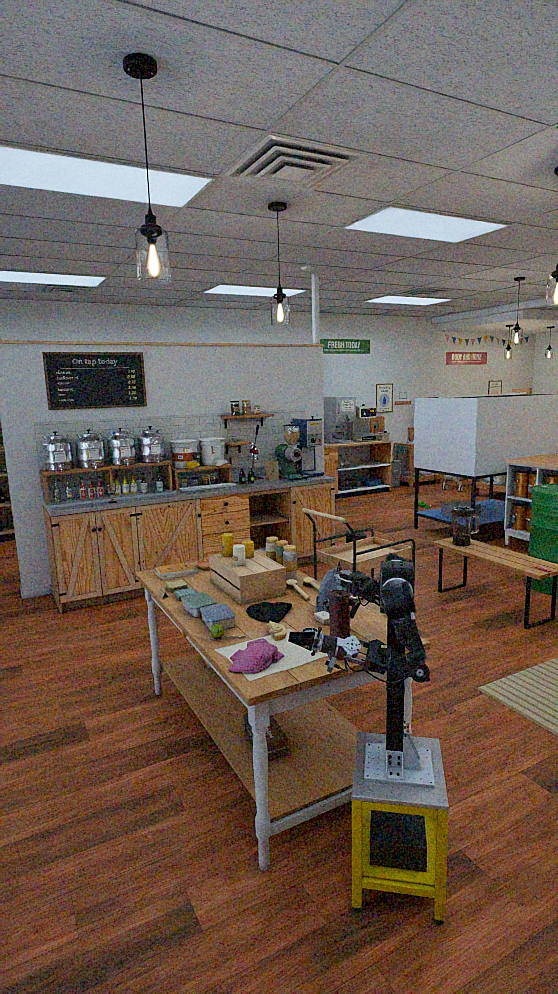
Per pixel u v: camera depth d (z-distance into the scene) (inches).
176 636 166.54
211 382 221.77
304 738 103.76
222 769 107.66
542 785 100.96
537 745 112.06
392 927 75.36
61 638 167.44
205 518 204.48
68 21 72.20
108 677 143.70
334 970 70.03
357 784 76.19
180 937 74.82
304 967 70.49
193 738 117.51
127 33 74.95
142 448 203.29
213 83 87.80
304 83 88.56
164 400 213.98
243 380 228.12
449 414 251.34
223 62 82.24
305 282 256.76
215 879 83.53
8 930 76.50
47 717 126.69
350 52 80.63
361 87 90.11
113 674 145.16
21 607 192.81
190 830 92.97
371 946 72.89
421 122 102.78
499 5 71.45
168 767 108.68
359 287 274.48
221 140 107.87
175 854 88.24
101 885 83.07
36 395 192.58
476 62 84.04
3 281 231.92
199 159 116.46
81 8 69.83
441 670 142.40
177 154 113.69
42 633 171.33
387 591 67.74
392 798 73.43
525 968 69.61
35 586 201.98
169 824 94.38
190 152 112.91
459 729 117.96
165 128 102.28
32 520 198.35
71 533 182.78
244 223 162.68
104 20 72.20
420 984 68.11
